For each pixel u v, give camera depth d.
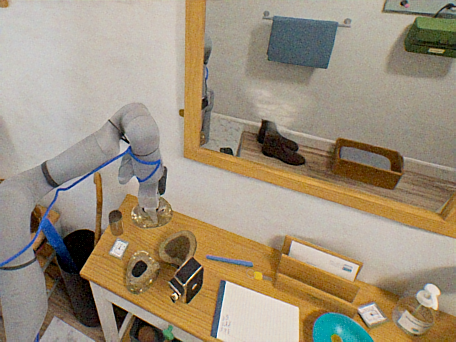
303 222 0.935
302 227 0.946
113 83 1.002
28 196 0.677
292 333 0.844
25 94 1.246
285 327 0.856
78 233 1.509
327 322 0.847
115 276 1.003
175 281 0.878
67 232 1.702
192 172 1.041
